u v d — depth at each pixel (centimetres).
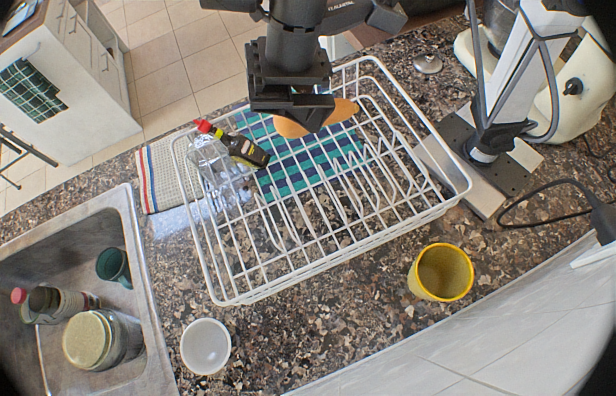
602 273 22.6
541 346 17.0
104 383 65.0
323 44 111.6
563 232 49.3
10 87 122.3
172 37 229.2
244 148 54.6
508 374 15.9
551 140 54.1
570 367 12.0
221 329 48.7
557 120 32.3
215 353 48.7
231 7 26.4
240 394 46.5
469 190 42.3
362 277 51.5
